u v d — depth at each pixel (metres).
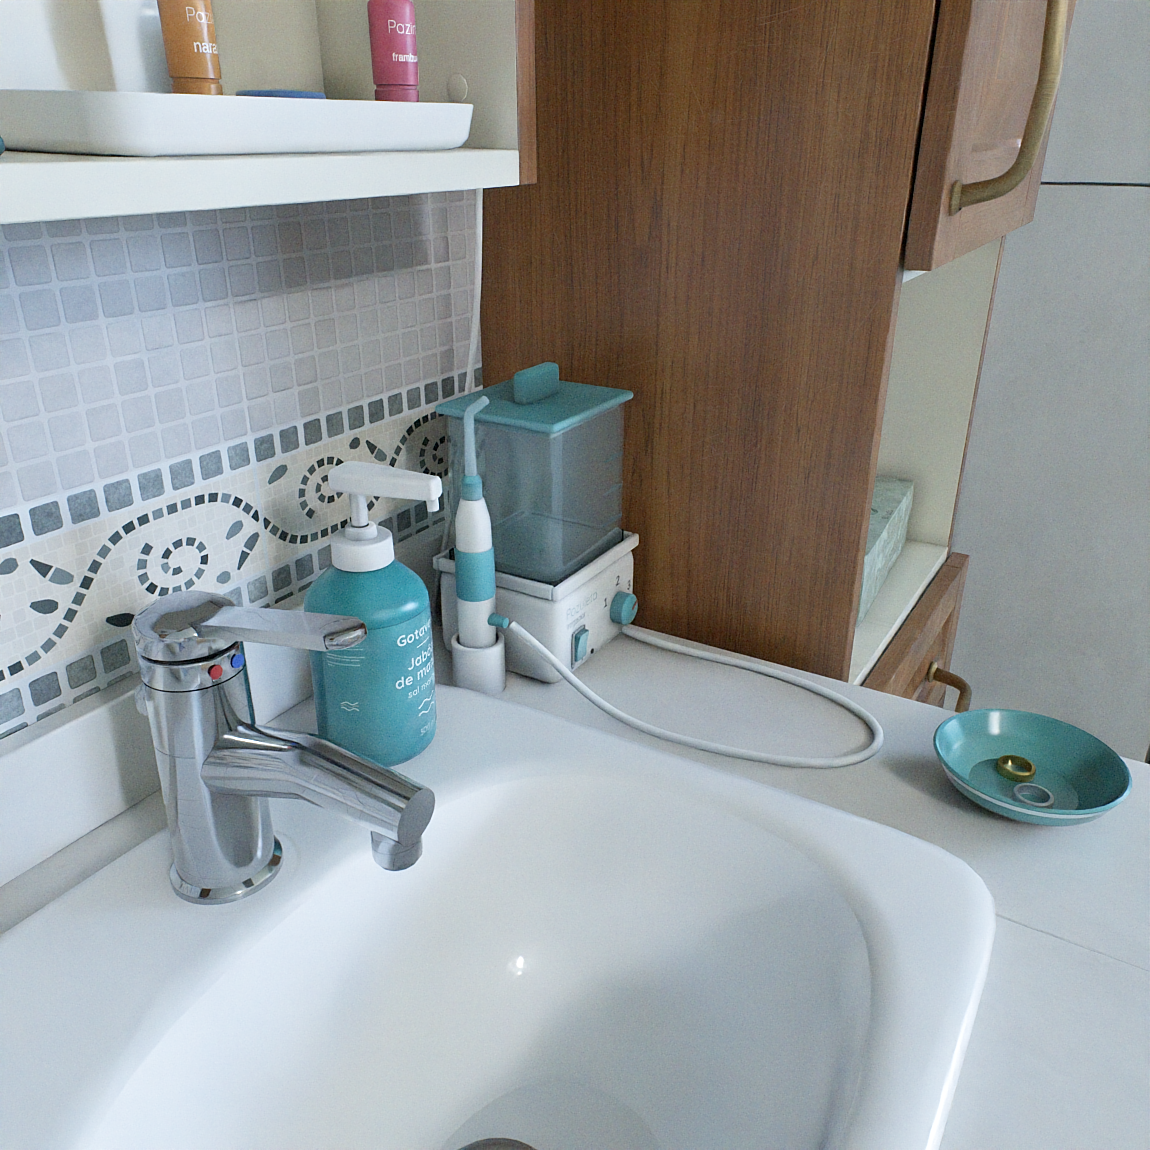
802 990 0.522
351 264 0.666
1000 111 0.711
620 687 0.709
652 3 0.646
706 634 0.793
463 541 0.654
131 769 0.578
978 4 0.570
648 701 0.692
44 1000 0.437
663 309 0.714
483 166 0.533
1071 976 0.475
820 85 0.612
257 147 0.429
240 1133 0.460
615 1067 0.559
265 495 0.644
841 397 0.671
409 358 0.736
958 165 0.616
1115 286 1.393
